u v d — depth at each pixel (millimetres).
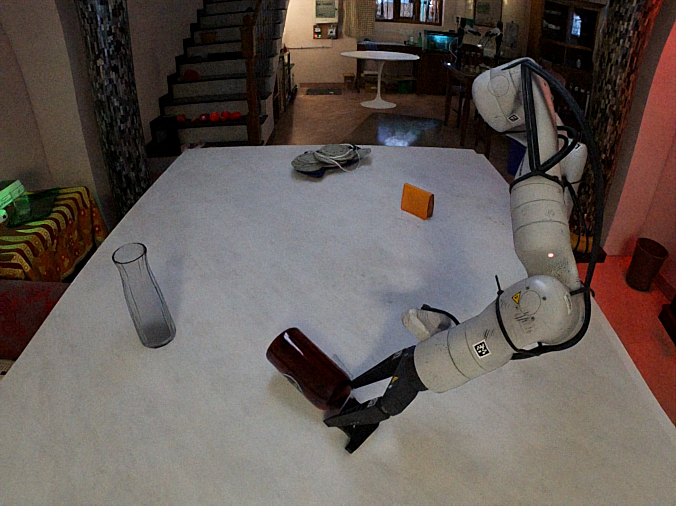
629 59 1588
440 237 1091
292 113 4971
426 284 918
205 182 1393
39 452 505
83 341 729
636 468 492
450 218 1182
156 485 493
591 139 370
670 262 1916
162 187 1366
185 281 915
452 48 4435
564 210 418
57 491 458
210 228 1121
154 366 694
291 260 993
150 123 3307
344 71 6350
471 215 1201
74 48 1648
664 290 1950
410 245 1055
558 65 5756
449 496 498
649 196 2066
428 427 604
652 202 2079
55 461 497
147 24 2965
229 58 3791
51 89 1696
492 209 1239
